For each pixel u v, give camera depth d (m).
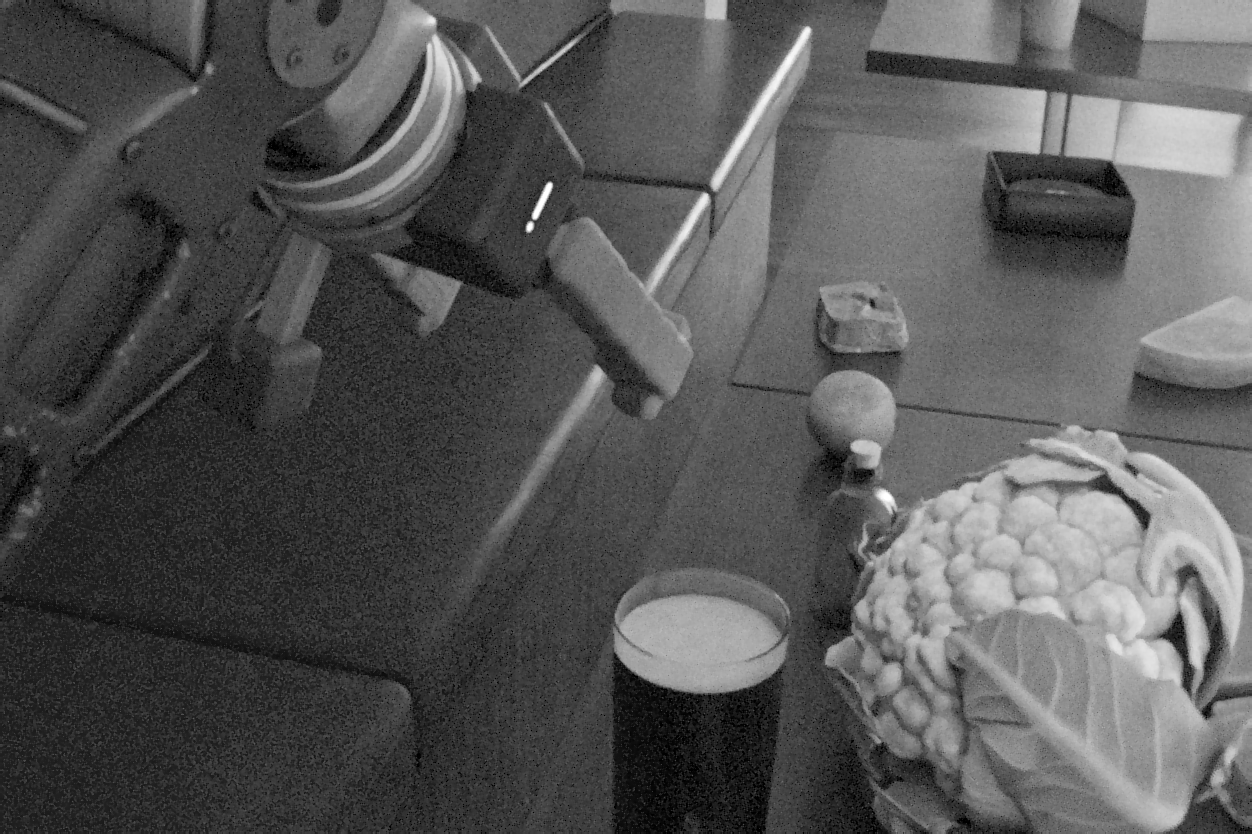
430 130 0.405
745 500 0.941
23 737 1.216
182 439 1.693
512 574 1.593
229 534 1.516
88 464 1.658
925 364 1.126
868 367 1.118
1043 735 0.564
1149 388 1.101
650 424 2.652
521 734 2.029
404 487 1.615
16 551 0.336
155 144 0.318
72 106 0.311
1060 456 1.003
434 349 1.925
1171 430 1.041
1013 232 1.389
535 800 0.691
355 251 0.430
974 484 0.690
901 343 1.139
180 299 0.349
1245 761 0.685
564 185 0.448
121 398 0.347
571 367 1.890
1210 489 0.967
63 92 0.314
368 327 1.976
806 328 1.178
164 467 1.634
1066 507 0.634
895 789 0.675
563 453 1.744
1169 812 0.574
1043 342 1.169
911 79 6.054
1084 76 1.958
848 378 0.972
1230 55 2.105
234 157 0.343
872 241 1.354
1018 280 1.283
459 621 1.430
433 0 2.616
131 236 0.337
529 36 3.113
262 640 1.373
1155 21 2.138
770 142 3.722
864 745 0.649
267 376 0.420
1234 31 2.168
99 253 0.330
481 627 1.503
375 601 1.424
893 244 1.349
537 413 1.779
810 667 0.789
